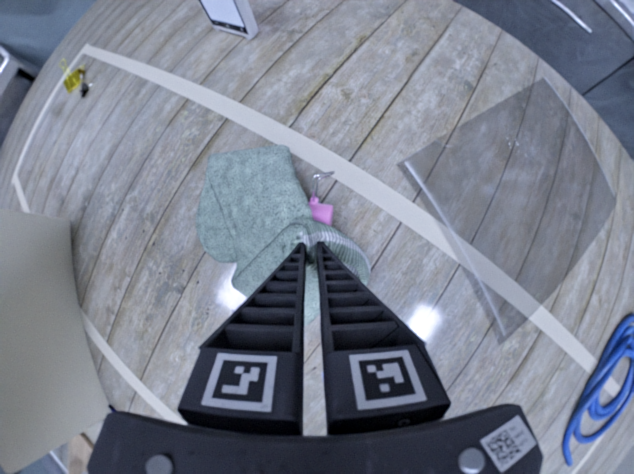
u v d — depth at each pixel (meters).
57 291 0.212
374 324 0.080
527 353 0.198
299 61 0.240
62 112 0.280
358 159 0.227
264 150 0.209
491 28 0.226
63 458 0.237
